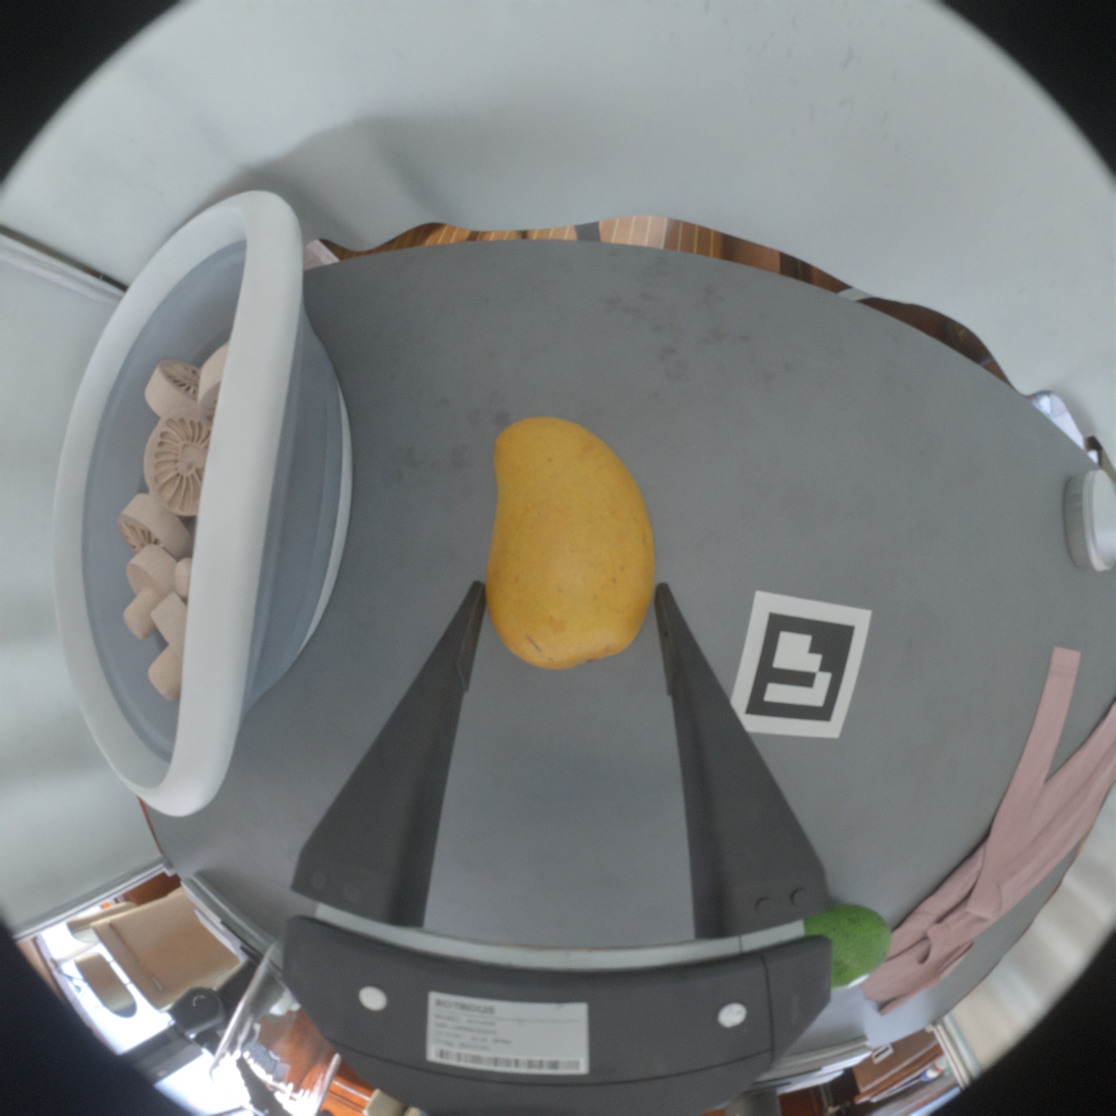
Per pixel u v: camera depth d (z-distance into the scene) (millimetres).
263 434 93
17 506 133
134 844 259
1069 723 119
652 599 193
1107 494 90
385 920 57
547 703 200
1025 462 146
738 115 96
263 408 92
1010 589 150
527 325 207
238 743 242
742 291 187
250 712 238
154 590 191
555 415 203
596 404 200
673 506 192
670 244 1031
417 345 219
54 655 196
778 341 184
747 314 187
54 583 141
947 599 162
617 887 190
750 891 60
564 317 204
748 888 61
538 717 201
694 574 190
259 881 246
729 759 91
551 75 89
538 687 201
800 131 89
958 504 161
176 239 121
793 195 134
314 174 141
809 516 180
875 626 172
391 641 216
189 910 638
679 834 186
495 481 208
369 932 58
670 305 194
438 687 116
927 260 119
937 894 134
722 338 189
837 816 169
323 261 455
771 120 91
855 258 151
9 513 121
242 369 88
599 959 57
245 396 89
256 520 95
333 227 201
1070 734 116
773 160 116
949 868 141
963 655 158
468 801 206
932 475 166
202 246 139
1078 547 120
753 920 54
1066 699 122
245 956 203
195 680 88
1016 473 149
